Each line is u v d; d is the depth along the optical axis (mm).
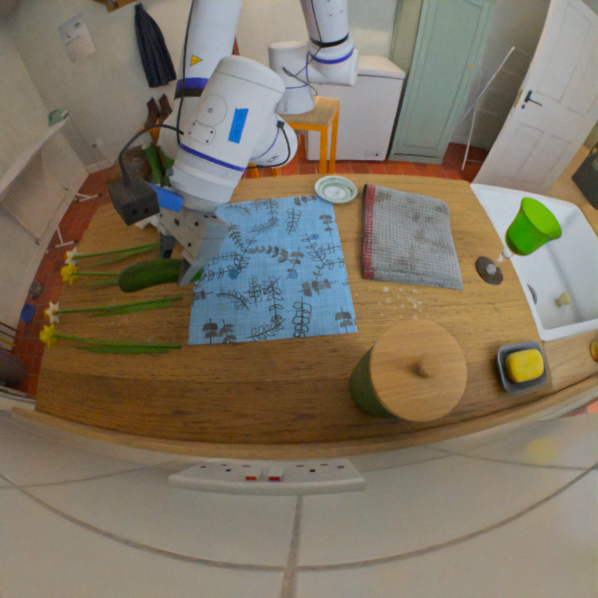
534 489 73
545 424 187
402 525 83
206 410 362
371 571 53
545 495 62
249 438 344
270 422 355
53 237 1822
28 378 1212
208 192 302
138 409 359
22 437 151
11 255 1341
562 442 115
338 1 373
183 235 337
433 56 1152
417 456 219
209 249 340
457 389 219
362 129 1705
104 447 236
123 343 398
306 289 449
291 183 580
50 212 1725
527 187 1682
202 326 422
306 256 480
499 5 774
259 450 285
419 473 160
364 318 425
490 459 146
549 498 58
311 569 58
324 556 66
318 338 412
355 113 1579
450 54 1107
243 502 128
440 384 221
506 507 69
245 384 381
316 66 674
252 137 284
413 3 886
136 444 279
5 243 1260
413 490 127
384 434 342
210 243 334
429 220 506
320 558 65
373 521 93
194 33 276
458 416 345
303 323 421
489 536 53
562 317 648
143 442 281
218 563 59
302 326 419
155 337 416
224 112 244
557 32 432
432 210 506
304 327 418
